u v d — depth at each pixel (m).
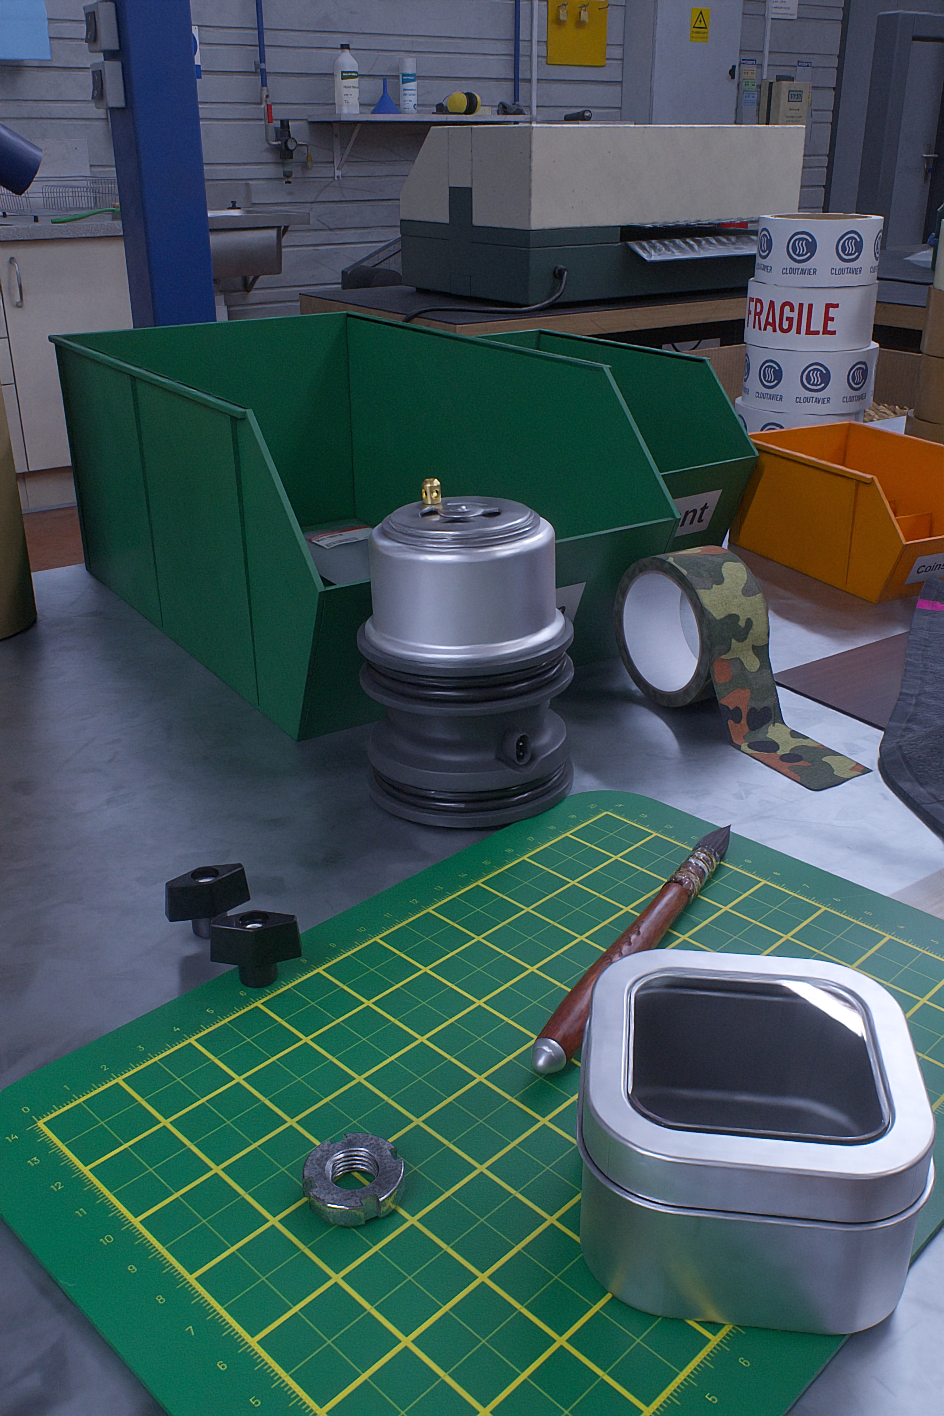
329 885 0.476
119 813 0.527
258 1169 0.340
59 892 0.472
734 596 0.589
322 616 0.541
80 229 3.886
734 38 5.523
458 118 4.850
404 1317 0.297
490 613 0.483
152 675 0.664
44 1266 0.313
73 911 0.460
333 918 0.450
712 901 0.459
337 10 4.707
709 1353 0.288
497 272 2.100
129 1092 0.368
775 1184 0.273
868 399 1.049
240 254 4.359
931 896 0.466
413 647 0.491
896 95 3.752
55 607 0.762
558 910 0.454
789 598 0.770
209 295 2.255
